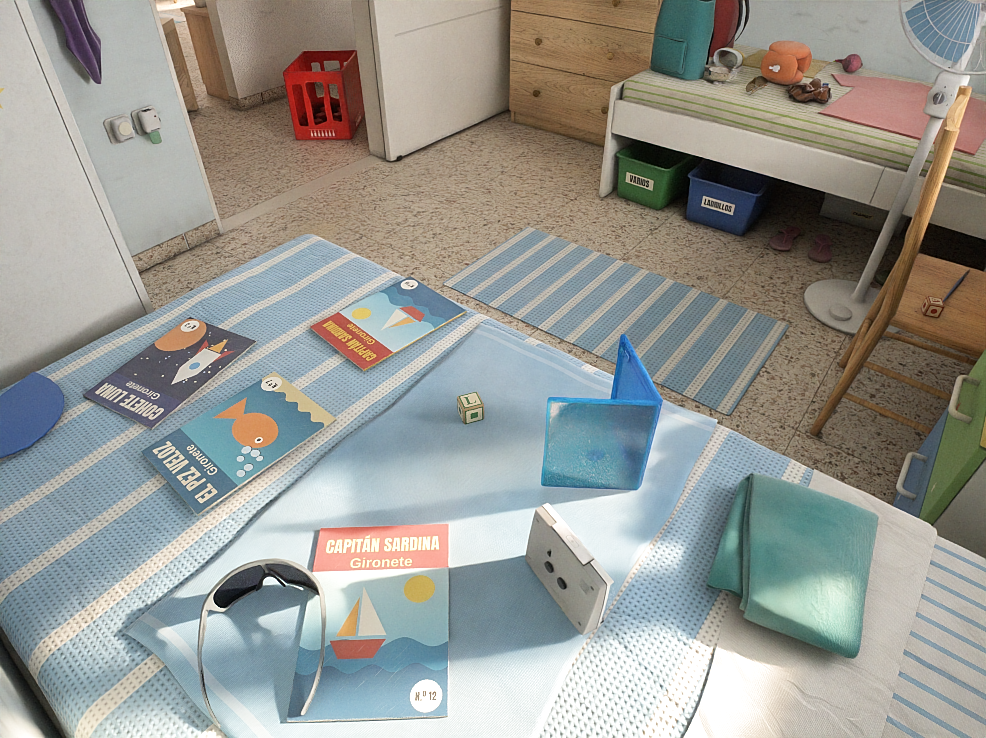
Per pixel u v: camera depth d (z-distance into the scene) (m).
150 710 0.637
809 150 2.033
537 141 3.148
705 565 0.776
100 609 0.727
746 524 0.791
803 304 2.070
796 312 2.035
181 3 6.073
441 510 0.833
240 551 0.783
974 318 1.332
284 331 1.135
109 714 0.632
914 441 1.600
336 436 0.943
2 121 0.967
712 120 2.211
